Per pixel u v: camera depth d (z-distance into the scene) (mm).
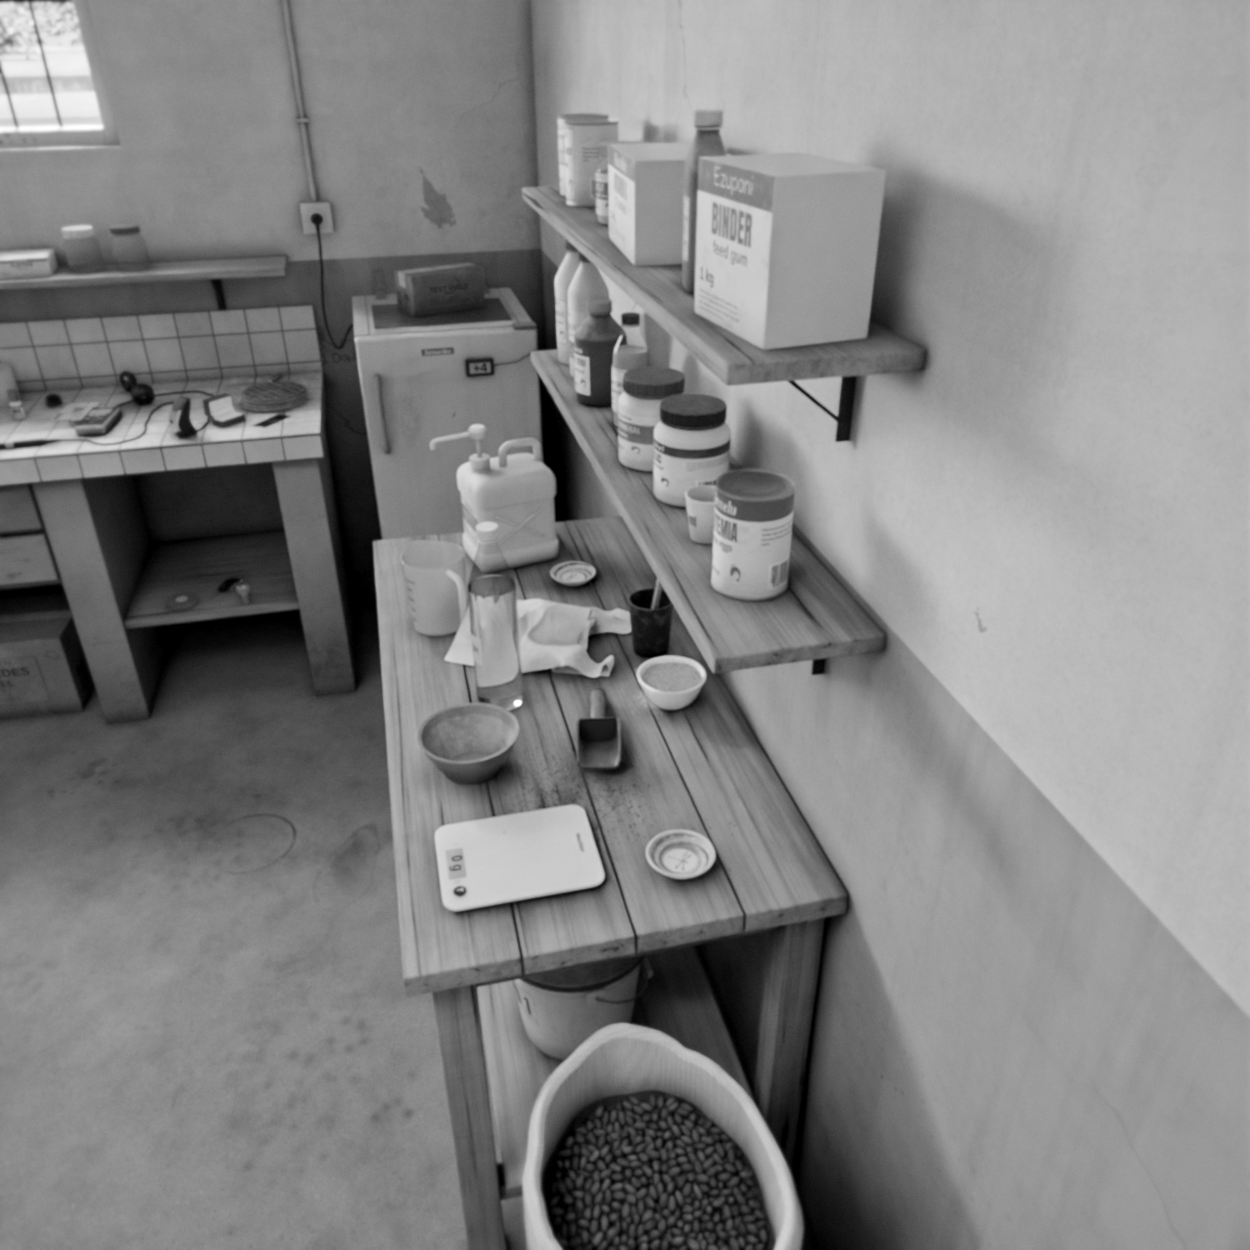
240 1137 1913
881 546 1182
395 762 1654
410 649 1954
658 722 1747
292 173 2955
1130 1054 852
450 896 1374
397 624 2036
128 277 2806
